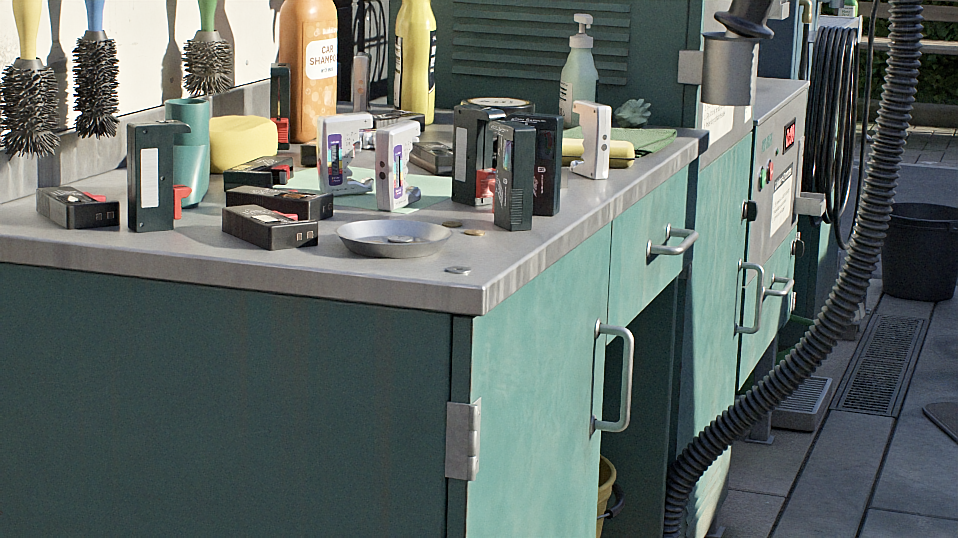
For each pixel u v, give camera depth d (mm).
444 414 1689
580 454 2124
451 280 1663
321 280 1695
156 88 2272
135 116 2202
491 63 2787
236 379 1751
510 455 1831
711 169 2870
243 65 2508
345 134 2024
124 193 2024
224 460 1774
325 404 1726
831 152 3993
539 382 1911
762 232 3461
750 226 3312
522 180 1878
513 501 1860
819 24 4467
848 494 3713
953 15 8750
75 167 2078
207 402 1766
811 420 4089
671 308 2708
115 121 2047
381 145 1948
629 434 2771
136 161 1803
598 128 2187
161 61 2278
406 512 1722
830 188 4017
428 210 1985
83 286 1783
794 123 3709
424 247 1744
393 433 1709
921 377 4583
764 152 3383
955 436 4085
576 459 2107
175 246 1766
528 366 1863
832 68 3984
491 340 1725
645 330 2729
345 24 3340
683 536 2966
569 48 2741
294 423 1741
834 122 3986
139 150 1803
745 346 3402
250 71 2531
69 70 2068
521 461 1874
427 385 1688
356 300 1688
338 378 1715
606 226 2132
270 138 2230
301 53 2367
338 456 1733
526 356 1851
